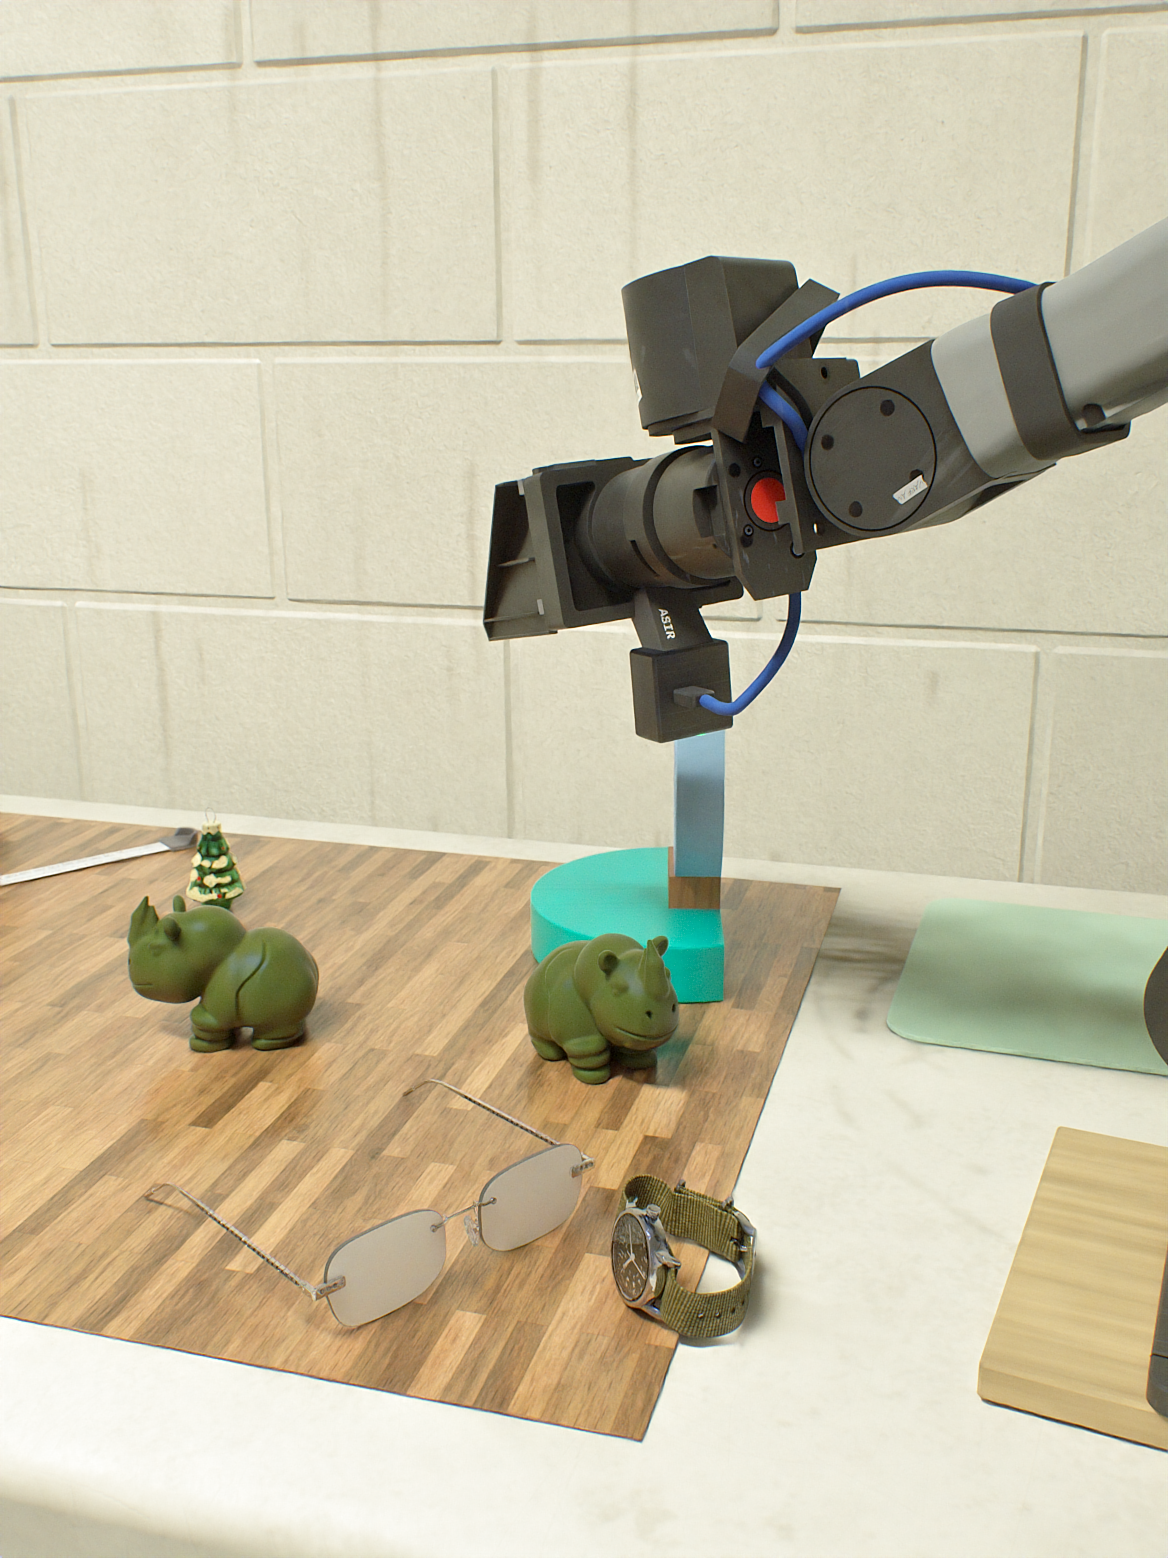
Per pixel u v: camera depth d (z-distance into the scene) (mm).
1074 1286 568
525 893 1018
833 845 1177
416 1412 528
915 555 1102
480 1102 694
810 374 604
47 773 1367
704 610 1156
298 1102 740
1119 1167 649
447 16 1092
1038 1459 504
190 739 1315
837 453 583
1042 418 520
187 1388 541
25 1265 611
